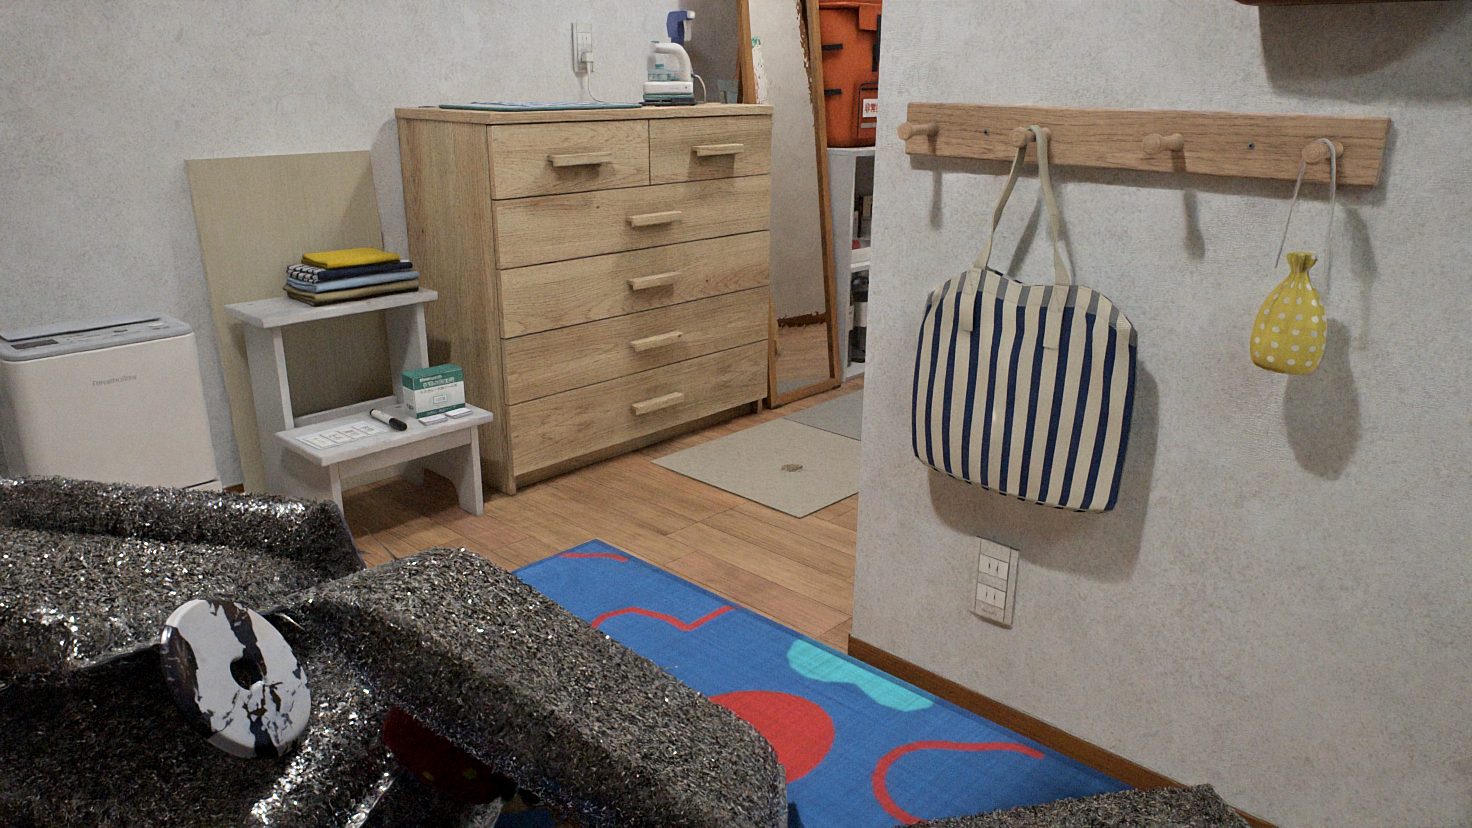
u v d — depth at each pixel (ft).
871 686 1.187
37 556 0.832
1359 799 4.210
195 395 6.560
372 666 0.713
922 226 5.005
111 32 6.753
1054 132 4.391
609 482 8.632
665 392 9.271
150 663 0.877
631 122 8.310
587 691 0.792
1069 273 4.548
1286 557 4.190
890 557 5.616
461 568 0.910
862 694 1.172
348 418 7.586
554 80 9.274
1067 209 4.487
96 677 0.860
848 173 10.739
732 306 9.653
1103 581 4.775
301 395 8.033
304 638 0.917
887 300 5.245
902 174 5.016
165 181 7.181
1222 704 4.517
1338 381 3.913
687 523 7.866
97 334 6.264
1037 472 4.633
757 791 0.814
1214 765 4.607
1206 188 4.079
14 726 0.800
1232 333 4.136
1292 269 3.743
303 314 7.171
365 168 8.120
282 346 7.184
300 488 7.397
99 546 0.904
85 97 6.730
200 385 6.592
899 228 5.098
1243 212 4.006
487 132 7.455
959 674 5.475
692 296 9.246
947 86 4.745
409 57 8.251
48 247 6.768
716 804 0.726
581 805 0.705
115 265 7.074
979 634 5.326
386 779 0.791
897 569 5.602
